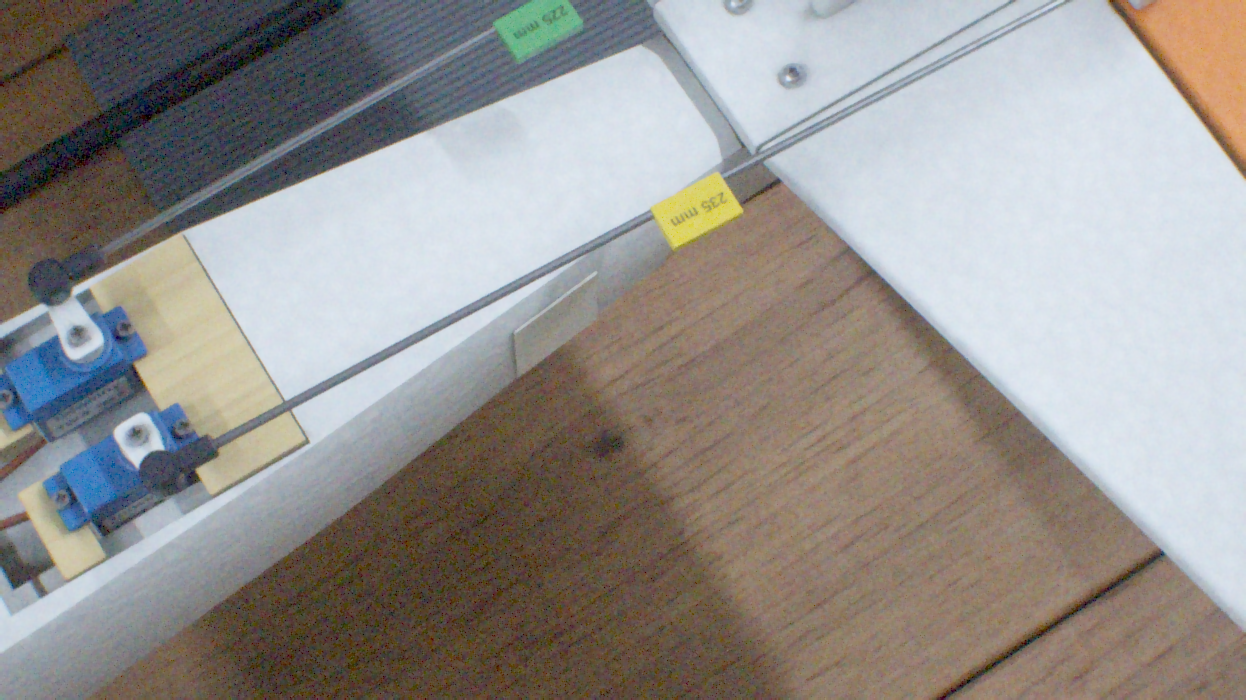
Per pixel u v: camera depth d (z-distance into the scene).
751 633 0.706
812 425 0.728
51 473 0.484
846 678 0.702
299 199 0.507
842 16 0.521
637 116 0.519
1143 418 0.491
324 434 0.489
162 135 0.755
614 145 0.516
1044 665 0.703
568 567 0.713
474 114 0.518
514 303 0.503
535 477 0.722
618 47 0.766
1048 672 0.702
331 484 0.509
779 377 0.733
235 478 0.484
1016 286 0.501
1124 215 0.506
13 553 0.499
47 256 0.744
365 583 0.710
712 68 0.517
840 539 0.716
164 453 0.463
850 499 0.720
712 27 0.520
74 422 0.499
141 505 0.488
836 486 0.721
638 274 0.536
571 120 0.517
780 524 0.717
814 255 0.746
